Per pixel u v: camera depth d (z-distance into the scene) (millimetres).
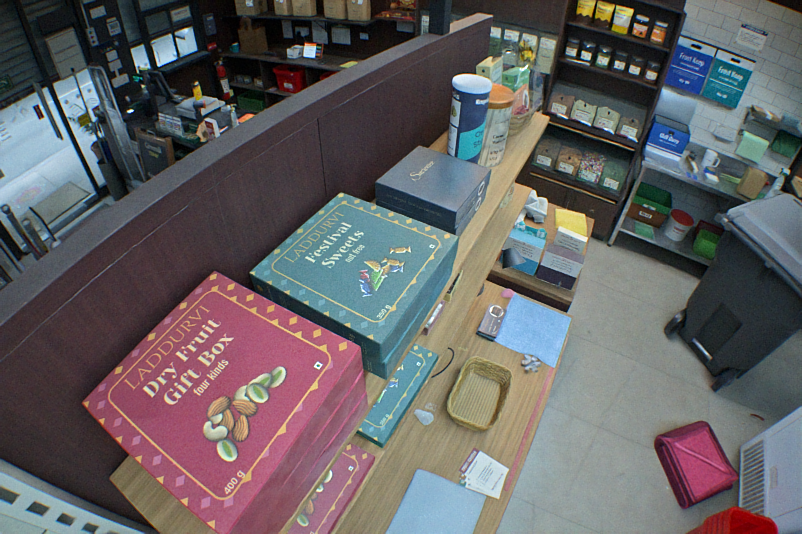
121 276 369
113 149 3471
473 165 788
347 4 3365
